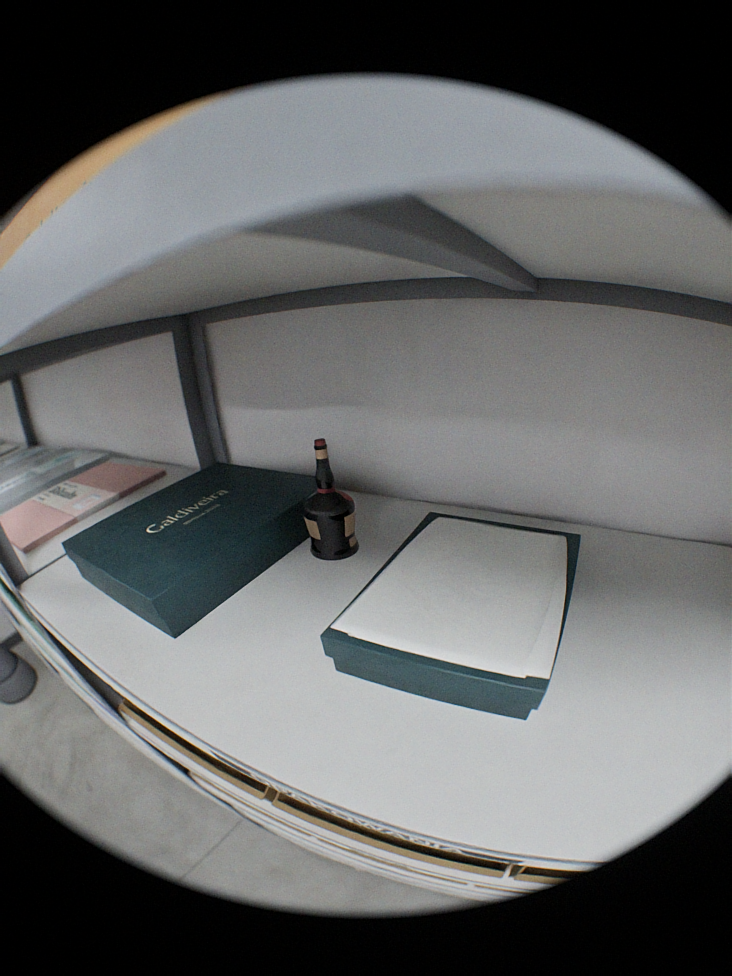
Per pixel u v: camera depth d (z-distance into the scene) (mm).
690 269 187
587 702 285
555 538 430
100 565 419
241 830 1198
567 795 204
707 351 372
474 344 522
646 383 437
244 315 637
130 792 1305
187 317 693
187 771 831
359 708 314
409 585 378
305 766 258
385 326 564
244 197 51
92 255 72
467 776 239
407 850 363
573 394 493
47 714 1676
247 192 51
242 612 440
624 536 515
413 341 558
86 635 394
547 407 519
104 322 457
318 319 603
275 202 50
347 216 89
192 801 1323
